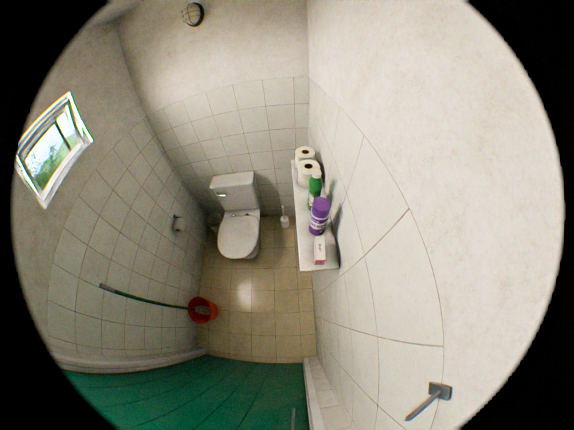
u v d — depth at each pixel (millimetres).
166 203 1196
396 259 221
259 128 1101
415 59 92
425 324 123
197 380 530
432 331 106
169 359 636
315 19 345
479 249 70
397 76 141
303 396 488
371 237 317
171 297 1069
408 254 190
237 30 479
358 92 275
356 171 375
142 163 873
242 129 1095
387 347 193
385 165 242
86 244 376
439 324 99
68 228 255
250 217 1568
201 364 815
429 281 138
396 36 94
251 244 1402
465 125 70
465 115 65
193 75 676
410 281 178
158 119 872
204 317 1367
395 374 137
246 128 1091
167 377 422
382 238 271
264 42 574
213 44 528
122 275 616
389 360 171
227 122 1029
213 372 721
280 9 381
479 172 68
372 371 211
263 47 602
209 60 617
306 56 662
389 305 224
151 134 922
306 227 659
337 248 599
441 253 124
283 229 1990
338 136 475
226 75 731
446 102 83
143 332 613
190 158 1257
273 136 1168
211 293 1552
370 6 85
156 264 984
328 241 617
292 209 2002
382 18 88
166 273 1085
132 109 640
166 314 935
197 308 1209
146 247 904
